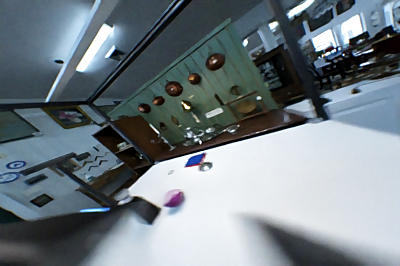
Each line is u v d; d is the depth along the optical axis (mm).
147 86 1200
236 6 2266
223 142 802
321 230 188
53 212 1702
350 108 603
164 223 343
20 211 1500
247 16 2637
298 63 399
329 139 367
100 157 2545
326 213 204
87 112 2829
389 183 205
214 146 864
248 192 315
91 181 2041
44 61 1604
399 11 3707
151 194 535
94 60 1972
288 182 291
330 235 178
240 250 209
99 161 2491
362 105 585
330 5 2391
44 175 1805
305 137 429
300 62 397
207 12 2080
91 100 766
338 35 4206
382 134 301
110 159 2683
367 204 192
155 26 458
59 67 1798
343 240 168
